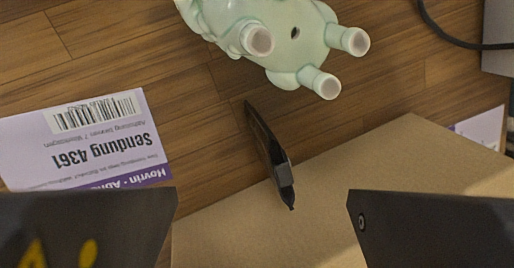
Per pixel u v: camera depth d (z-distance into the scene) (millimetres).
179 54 276
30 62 246
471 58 372
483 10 349
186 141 311
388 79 350
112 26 253
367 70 338
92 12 245
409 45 340
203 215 337
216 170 334
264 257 259
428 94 375
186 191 334
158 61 273
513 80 409
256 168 348
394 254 93
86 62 258
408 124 356
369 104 357
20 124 261
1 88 248
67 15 241
